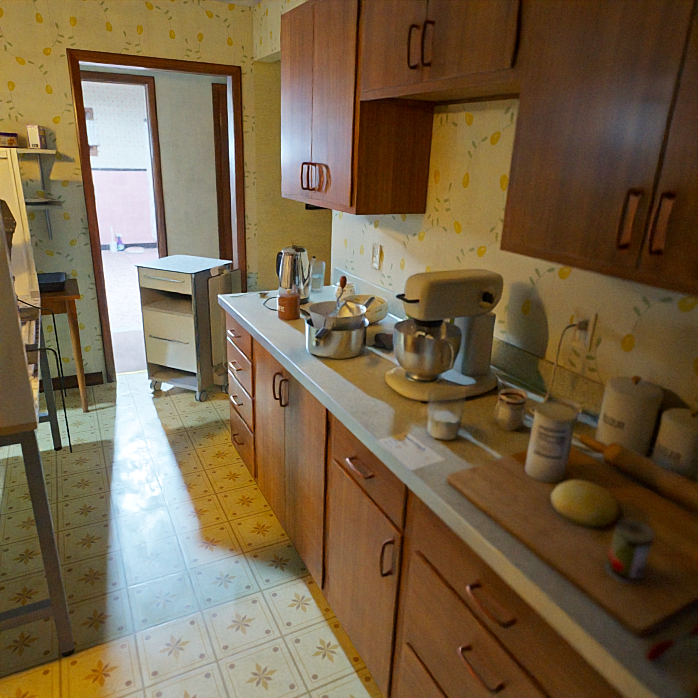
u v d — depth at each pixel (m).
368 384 1.674
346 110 1.916
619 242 1.037
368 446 1.390
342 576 1.722
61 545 2.269
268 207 3.958
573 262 1.150
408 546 1.341
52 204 3.152
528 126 1.198
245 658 1.796
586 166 1.080
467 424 1.447
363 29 1.770
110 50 3.223
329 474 1.740
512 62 1.222
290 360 1.840
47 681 1.696
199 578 2.122
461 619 1.156
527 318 1.704
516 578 0.946
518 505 1.087
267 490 2.368
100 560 2.195
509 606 1.009
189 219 4.833
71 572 2.129
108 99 7.921
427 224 2.110
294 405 1.922
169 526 2.406
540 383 1.662
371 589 1.541
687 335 1.264
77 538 2.312
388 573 1.415
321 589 1.918
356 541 1.591
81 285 3.561
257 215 3.941
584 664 0.863
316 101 2.119
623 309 1.403
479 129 1.789
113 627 1.894
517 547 0.996
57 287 3.155
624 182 1.012
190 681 1.712
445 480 1.194
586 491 1.056
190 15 3.351
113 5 3.160
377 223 2.443
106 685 1.690
